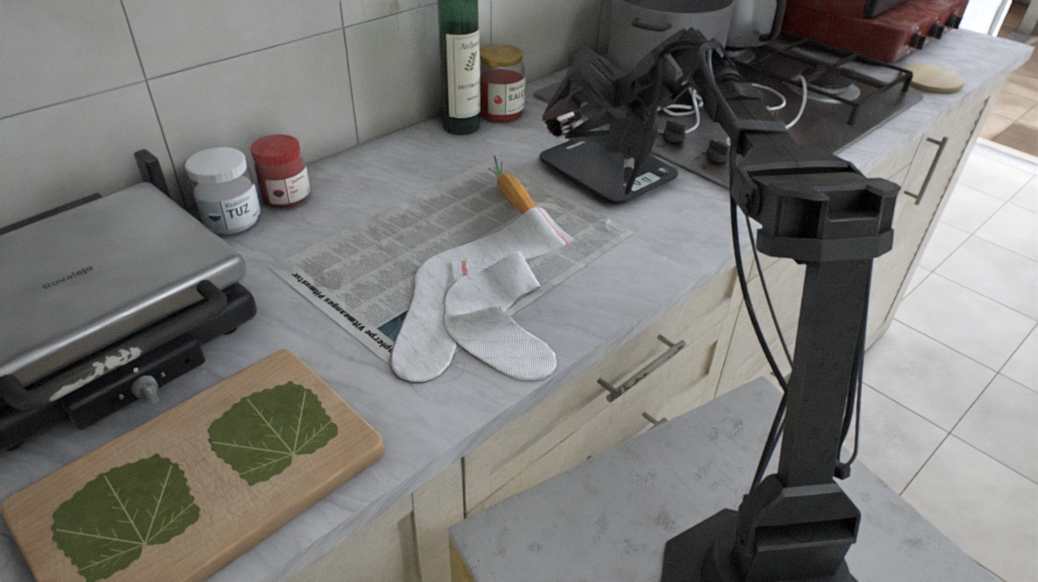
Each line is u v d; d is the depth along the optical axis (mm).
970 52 1622
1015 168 3040
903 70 1422
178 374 802
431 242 1032
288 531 678
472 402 804
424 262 991
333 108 1176
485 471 889
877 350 2182
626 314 923
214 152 1017
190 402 768
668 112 1335
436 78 1292
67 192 959
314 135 1176
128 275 793
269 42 1049
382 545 822
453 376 834
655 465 875
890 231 566
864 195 559
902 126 1339
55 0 848
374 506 712
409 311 913
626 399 1084
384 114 1251
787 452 623
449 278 965
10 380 682
